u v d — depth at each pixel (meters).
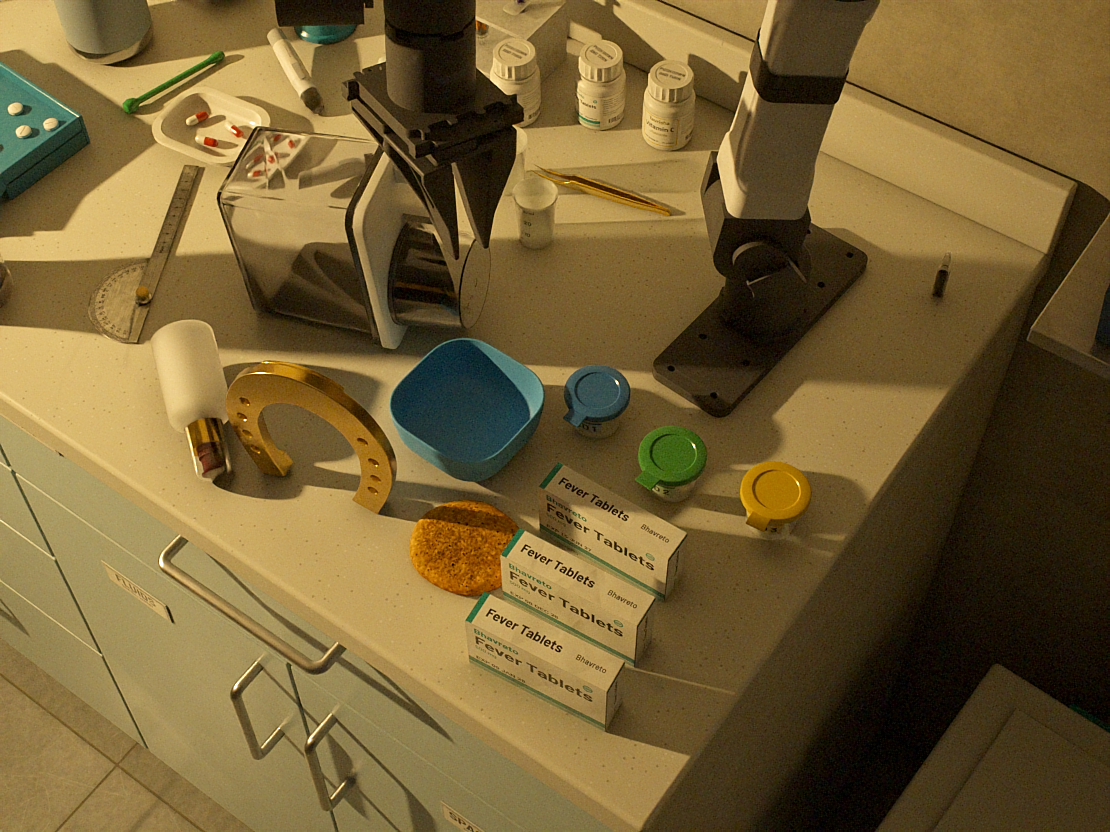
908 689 1.899
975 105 1.246
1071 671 1.671
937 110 1.273
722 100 1.387
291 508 1.165
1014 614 1.666
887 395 1.202
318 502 1.167
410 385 1.184
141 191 1.366
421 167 1.004
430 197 1.014
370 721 1.285
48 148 1.367
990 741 1.441
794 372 1.219
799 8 0.968
